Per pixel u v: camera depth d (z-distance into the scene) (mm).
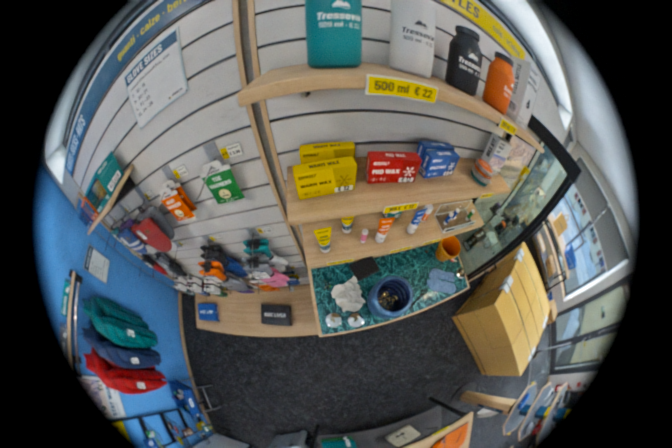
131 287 607
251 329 1174
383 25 158
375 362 1244
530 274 842
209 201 497
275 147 411
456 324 1340
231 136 345
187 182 406
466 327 1175
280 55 211
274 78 136
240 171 441
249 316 1239
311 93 309
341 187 398
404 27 102
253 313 1259
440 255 876
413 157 373
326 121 378
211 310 1165
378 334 1415
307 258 601
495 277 1237
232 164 425
